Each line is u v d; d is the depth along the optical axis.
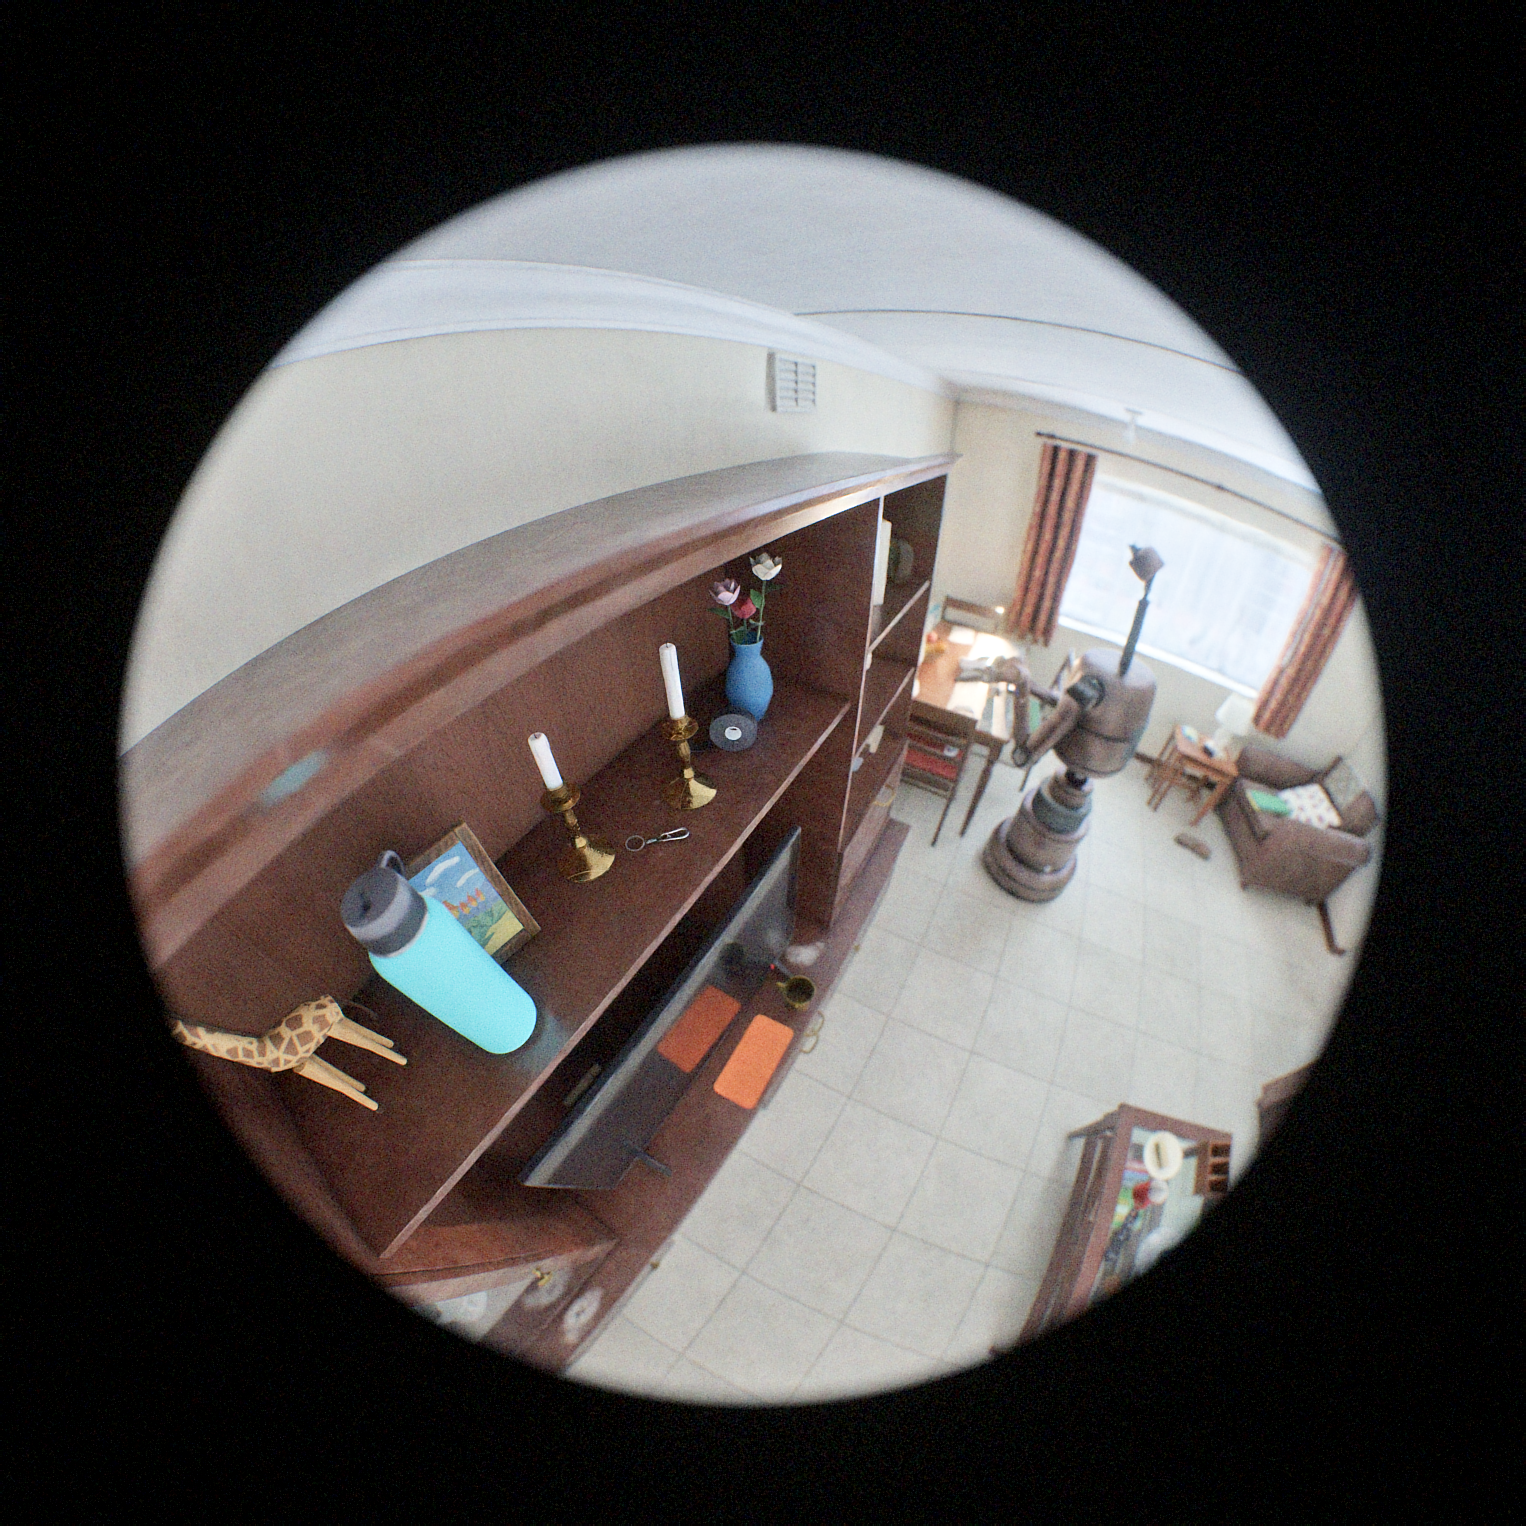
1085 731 1.622
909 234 0.314
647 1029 0.796
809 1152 1.461
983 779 2.273
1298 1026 1.364
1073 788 1.875
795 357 0.907
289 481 0.301
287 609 0.356
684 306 0.573
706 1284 1.086
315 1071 0.310
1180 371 0.541
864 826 1.486
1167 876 2.237
